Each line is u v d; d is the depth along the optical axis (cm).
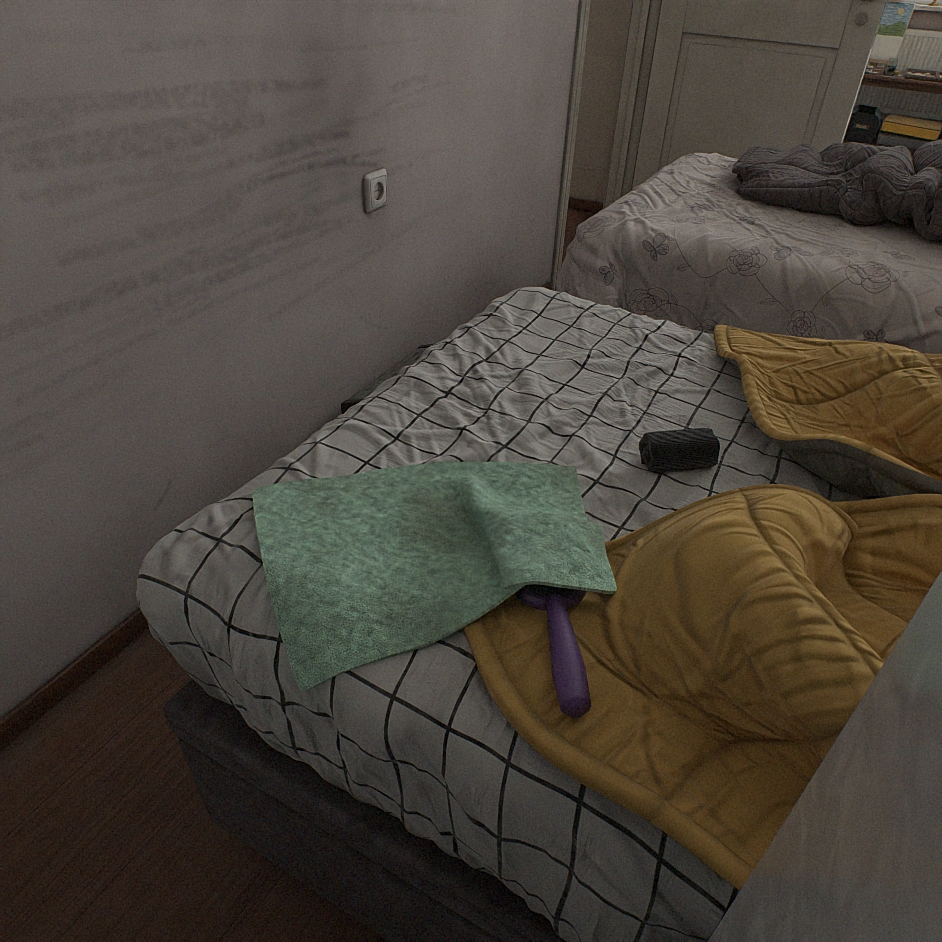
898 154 171.3
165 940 95.9
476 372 104.7
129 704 125.3
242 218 128.3
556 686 57.1
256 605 67.9
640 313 168.3
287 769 78.0
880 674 27.6
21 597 112.6
